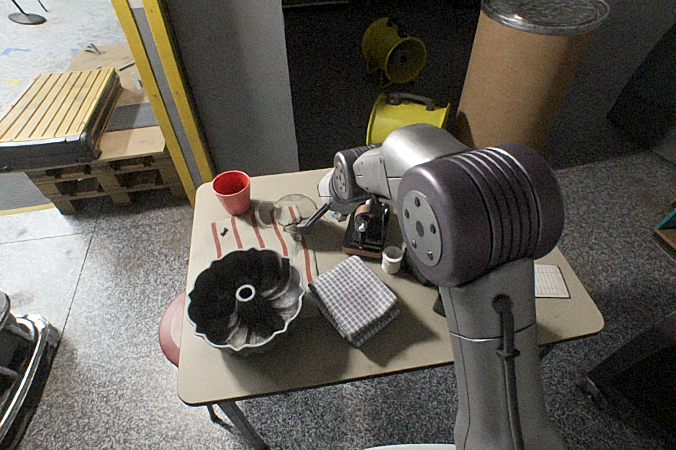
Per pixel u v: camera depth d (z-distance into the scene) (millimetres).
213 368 836
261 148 2028
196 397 795
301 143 2606
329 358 848
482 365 267
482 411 278
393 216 1130
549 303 929
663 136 2420
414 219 269
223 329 888
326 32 3829
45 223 2150
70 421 1445
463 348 283
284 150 2061
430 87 3073
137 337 1680
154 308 1777
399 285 970
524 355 261
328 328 895
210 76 1700
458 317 277
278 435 1413
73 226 2130
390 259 956
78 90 1996
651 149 2500
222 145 1977
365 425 1433
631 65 3313
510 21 1718
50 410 1475
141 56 1470
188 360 849
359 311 851
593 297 1775
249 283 967
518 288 249
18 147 1677
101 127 1944
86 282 1876
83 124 1771
